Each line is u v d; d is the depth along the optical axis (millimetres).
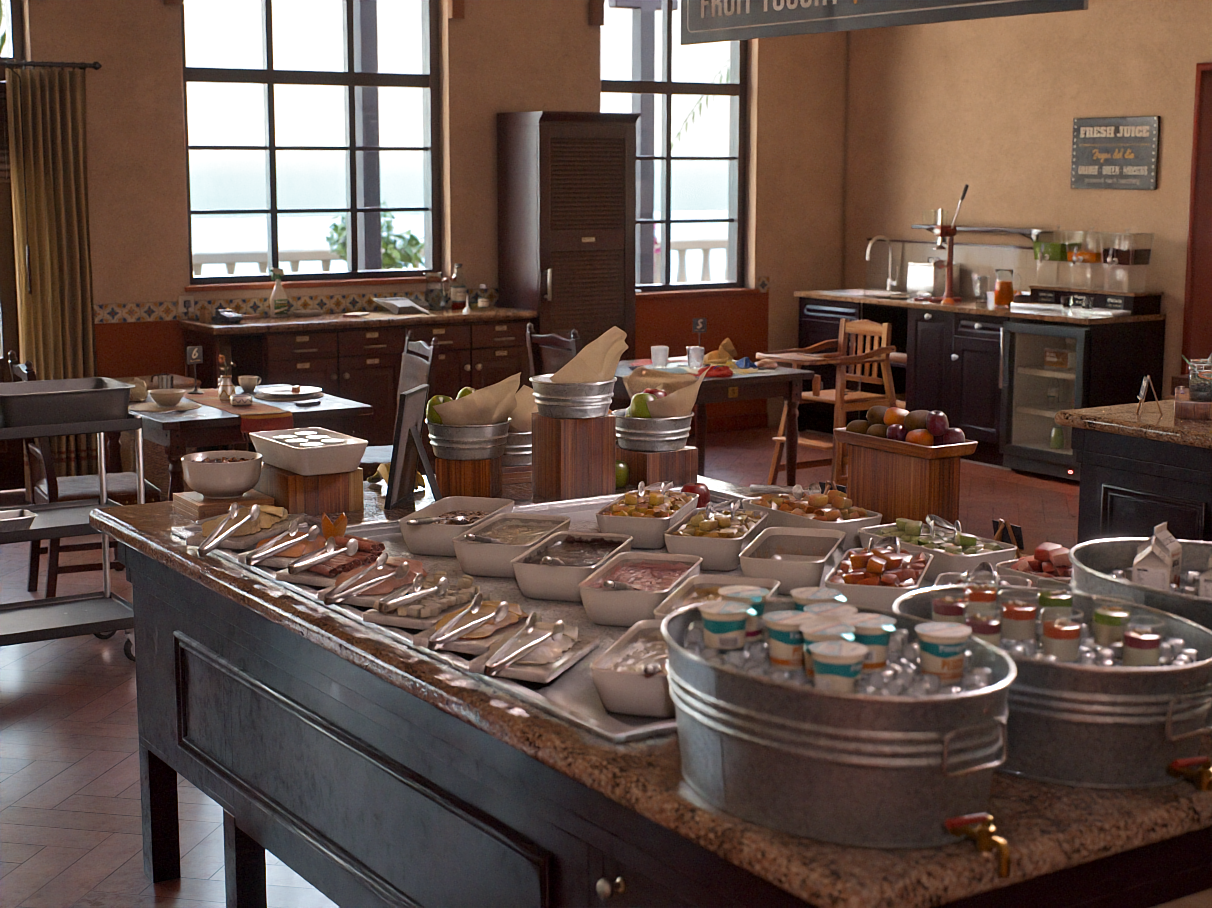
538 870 2892
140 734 4499
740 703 2306
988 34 11149
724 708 2328
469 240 10869
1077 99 10605
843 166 12343
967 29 11292
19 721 5815
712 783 2395
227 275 10237
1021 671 2466
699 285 11960
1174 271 10128
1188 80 9942
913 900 2157
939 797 2236
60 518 6506
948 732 2193
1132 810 2384
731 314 11995
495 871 3013
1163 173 10135
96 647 6700
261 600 3562
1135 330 10080
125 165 9692
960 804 2256
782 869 2226
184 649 4181
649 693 2798
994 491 9906
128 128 9675
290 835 3742
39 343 9469
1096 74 10472
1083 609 2818
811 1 3460
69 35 9445
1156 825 2383
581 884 2785
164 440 7249
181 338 9984
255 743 3862
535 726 2736
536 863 2879
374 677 3282
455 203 10786
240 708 3918
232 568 3791
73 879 4537
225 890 4089
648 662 2955
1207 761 2425
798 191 12163
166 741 4340
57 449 9614
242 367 9992
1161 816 2390
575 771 2615
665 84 11610
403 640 3194
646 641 3084
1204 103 9876
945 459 4053
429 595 3390
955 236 11530
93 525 4414
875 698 2190
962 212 11461
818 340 11833
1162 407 6307
